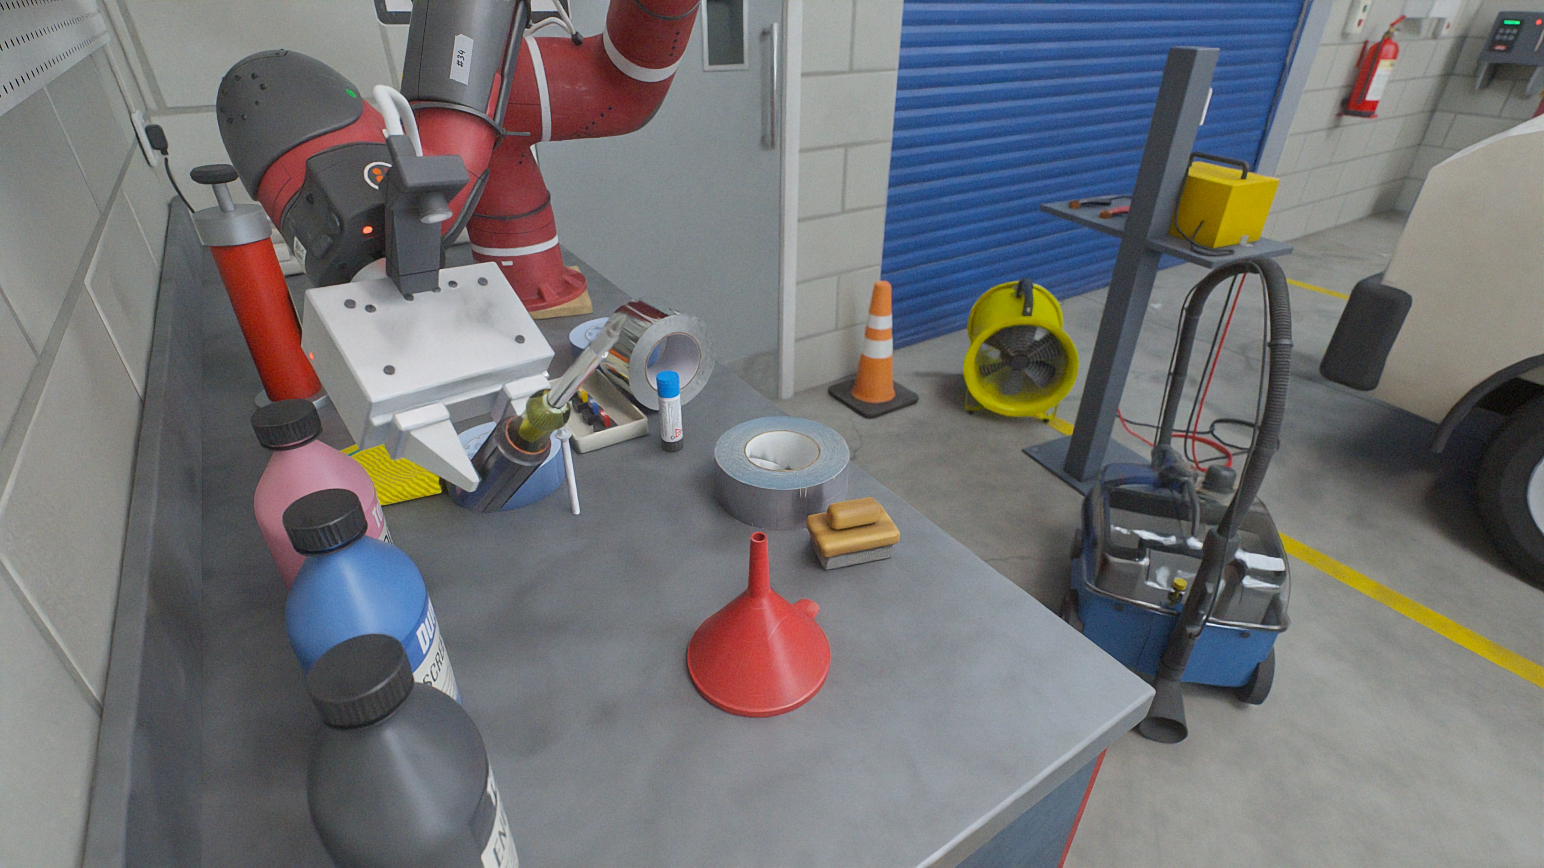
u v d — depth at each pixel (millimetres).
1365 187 5028
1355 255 4481
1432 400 2081
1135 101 3464
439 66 611
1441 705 1656
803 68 2289
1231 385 2986
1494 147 1830
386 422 418
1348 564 2060
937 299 3266
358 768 334
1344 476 2435
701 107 2162
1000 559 2061
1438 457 2541
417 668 465
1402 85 4662
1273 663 1562
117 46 1410
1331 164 4593
